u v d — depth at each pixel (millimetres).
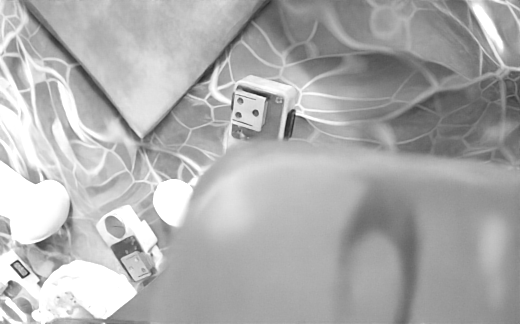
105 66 305
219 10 261
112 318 133
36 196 345
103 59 304
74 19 303
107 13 294
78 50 309
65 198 366
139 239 342
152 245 349
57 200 357
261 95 263
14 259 428
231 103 272
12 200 351
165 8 277
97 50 304
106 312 362
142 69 298
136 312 136
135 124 311
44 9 309
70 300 380
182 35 278
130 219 342
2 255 427
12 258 428
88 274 368
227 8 259
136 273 348
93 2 295
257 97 259
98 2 294
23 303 429
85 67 312
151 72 296
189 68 285
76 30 305
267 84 265
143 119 307
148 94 302
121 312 135
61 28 309
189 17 272
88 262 388
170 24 279
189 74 287
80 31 304
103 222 352
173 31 280
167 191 287
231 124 278
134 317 134
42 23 320
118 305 364
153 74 296
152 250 352
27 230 345
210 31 269
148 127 308
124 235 346
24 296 425
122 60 301
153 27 284
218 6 261
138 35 290
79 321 112
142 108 305
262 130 270
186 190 283
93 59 307
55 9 306
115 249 355
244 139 277
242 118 267
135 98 305
